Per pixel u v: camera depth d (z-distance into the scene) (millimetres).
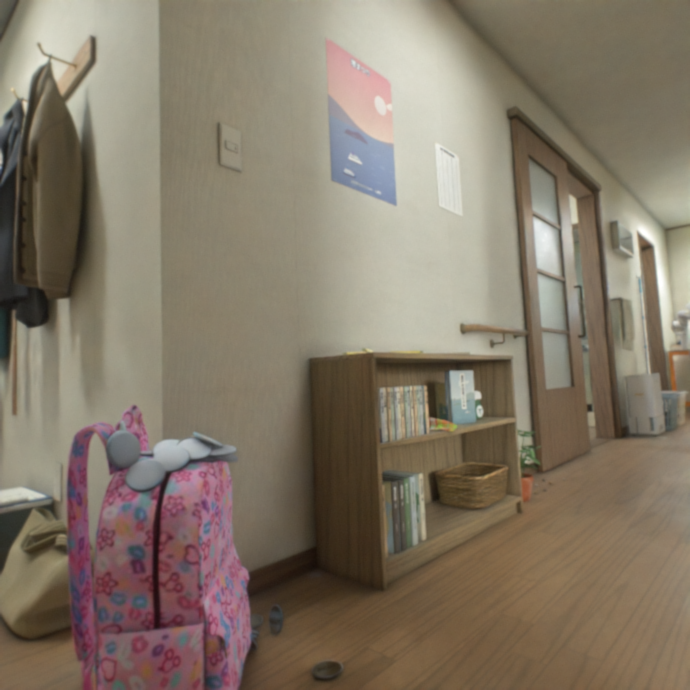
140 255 1216
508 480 1896
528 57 2798
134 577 668
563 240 3161
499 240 2538
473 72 2488
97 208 1435
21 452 1926
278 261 1404
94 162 1465
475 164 2410
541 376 2676
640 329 4795
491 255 2451
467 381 1760
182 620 683
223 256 1266
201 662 676
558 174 3207
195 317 1190
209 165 1259
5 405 2135
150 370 1155
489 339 2351
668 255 6338
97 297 1411
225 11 1343
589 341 3911
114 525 678
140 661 634
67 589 1078
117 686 628
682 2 2427
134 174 1258
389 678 867
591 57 2822
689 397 5726
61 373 1615
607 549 1447
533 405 2622
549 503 1984
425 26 2163
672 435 3820
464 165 2321
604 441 3633
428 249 2013
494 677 857
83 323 1485
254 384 1302
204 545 714
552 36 2632
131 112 1285
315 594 1224
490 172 2531
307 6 1595
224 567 836
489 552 1463
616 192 4566
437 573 1323
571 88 3122
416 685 844
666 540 1501
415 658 925
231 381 1250
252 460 1275
